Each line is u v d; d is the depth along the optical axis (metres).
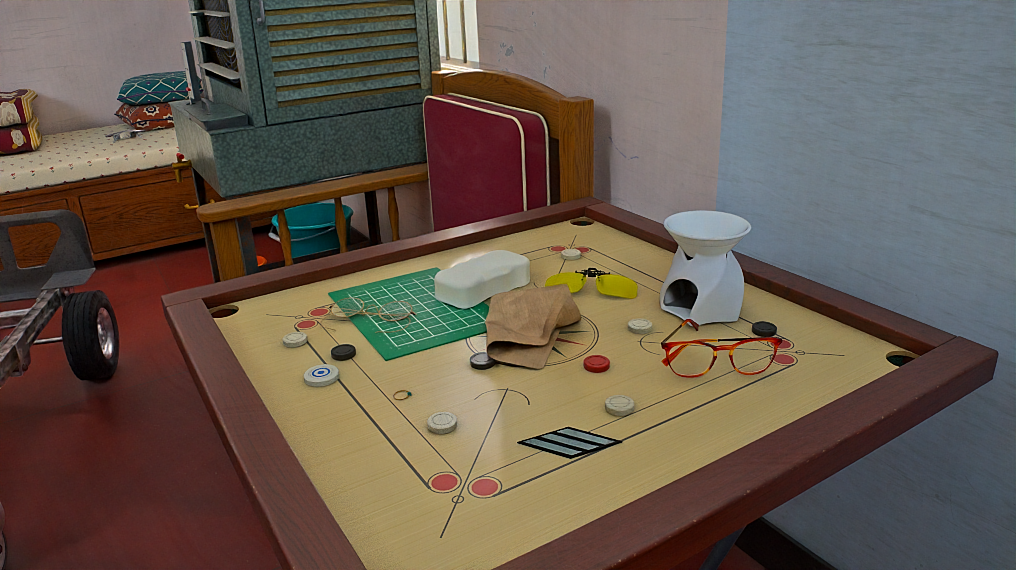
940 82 0.909
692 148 1.305
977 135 0.886
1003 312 0.909
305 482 0.676
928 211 0.964
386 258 1.209
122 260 3.016
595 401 0.819
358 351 0.945
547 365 0.896
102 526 1.543
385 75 1.869
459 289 1.030
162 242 2.994
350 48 1.801
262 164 1.767
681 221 1.004
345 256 1.201
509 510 0.661
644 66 1.357
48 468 1.733
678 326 0.976
